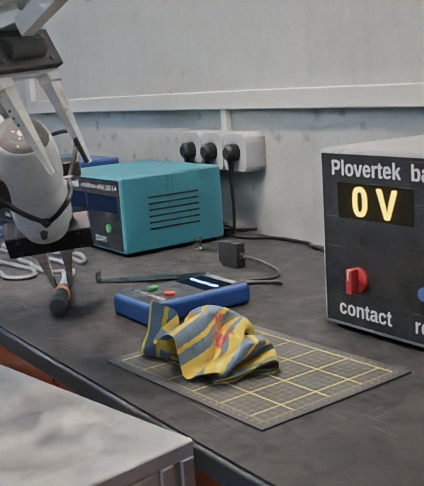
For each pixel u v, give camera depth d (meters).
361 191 1.031
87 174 1.756
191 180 1.722
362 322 1.070
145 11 2.099
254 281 1.332
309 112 1.645
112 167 1.862
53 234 1.216
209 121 1.942
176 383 0.946
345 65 1.539
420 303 0.979
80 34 2.424
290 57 1.665
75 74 2.494
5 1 0.911
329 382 0.915
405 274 0.992
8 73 0.912
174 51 2.017
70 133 0.978
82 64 2.444
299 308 1.223
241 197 1.885
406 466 0.710
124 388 0.948
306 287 1.340
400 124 1.450
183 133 1.947
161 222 1.695
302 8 1.610
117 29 2.235
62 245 1.281
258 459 0.747
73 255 1.730
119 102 2.245
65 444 0.742
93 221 1.756
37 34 0.972
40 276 1.554
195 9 1.913
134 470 0.693
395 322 1.019
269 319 1.179
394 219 0.992
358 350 1.020
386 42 1.444
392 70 1.444
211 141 1.856
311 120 1.644
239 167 1.784
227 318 1.022
